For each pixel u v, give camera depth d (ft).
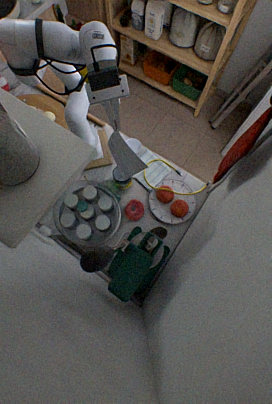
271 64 4.519
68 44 1.642
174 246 2.884
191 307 1.031
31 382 0.456
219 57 5.123
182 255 2.127
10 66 1.896
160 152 6.720
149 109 7.267
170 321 1.196
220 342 0.638
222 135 6.924
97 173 3.240
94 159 3.263
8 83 3.822
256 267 0.710
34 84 2.056
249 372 0.470
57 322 0.782
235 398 0.462
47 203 1.267
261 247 0.761
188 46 5.873
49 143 1.401
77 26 6.189
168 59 7.305
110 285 1.560
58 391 0.484
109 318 1.265
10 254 1.115
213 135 6.924
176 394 0.684
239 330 0.590
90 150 1.384
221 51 4.986
